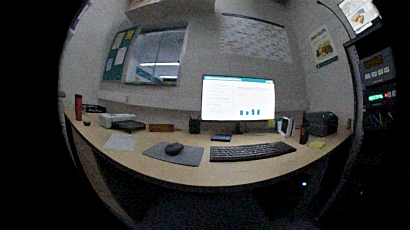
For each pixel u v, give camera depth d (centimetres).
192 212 43.6
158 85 86.8
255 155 35.7
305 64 109.2
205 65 95.7
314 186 28.5
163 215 29.2
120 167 14.9
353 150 19.3
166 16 98.3
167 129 65.5
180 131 73.7
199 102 85.6
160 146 38.4
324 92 80.5
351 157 18.6
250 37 107.1
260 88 78.8
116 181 18.7
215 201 63.2
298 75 109.5
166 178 18.5
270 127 95.4
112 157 15.3
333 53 65.3
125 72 81.9
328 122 44.1
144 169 18.7
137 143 34.3
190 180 20.3
